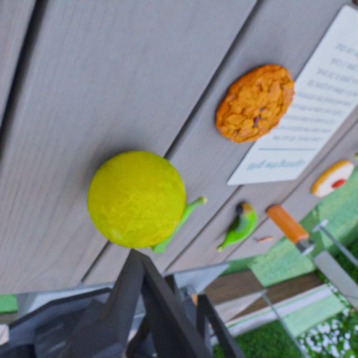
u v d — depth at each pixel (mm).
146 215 181
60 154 217
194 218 351
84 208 266
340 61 255
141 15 170
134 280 112
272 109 229
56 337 371
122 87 198
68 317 386
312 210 2877
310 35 225
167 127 235
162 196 184
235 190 352
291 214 473
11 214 241
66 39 166
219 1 180
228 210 371
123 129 221
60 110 194
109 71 187
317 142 338
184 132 251
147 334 205
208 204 341
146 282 118
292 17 207
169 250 387
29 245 277
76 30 164
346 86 285
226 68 219
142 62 191
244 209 355
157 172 192
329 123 320
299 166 361
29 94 180
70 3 154
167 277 247
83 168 234
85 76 184
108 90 196
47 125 198
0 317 2013
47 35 161
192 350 84
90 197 204
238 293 3029
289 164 347
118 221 185
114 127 217
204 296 262
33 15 179
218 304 2801
